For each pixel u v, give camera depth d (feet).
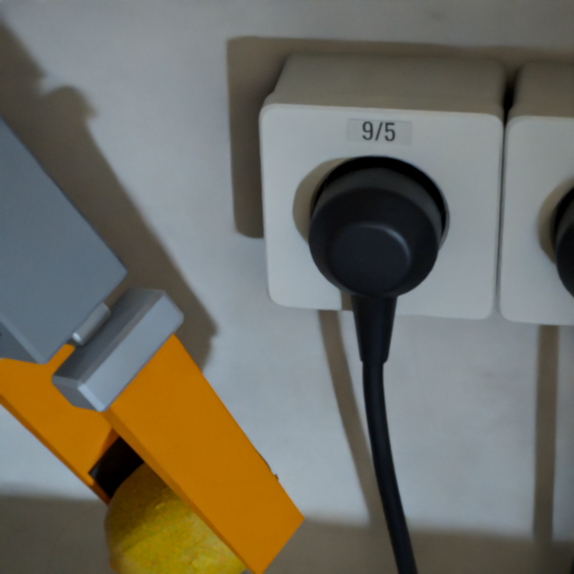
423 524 1.932
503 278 1.566
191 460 1.433
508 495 1.885
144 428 1.394
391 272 1.488
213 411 1.443
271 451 1.907
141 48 1.639
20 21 1.645
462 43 1.578
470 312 1.594
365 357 1.574
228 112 1.664
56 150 1.724
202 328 1.823
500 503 1.894
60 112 1.697
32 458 1.977
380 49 1.596
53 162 1.733
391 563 1.975
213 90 1.652
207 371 1.857
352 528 1.954
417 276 1.501
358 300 1.530
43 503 2.016
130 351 1.356
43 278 1.338
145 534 1.519
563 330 1.745
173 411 1.412
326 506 1.941
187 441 1.427
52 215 1.340
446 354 1.788
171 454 1.417
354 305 1.542
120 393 1.356
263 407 1.872
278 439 1.895
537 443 1.836
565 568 1.933
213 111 1.666
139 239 1.770
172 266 1.783
